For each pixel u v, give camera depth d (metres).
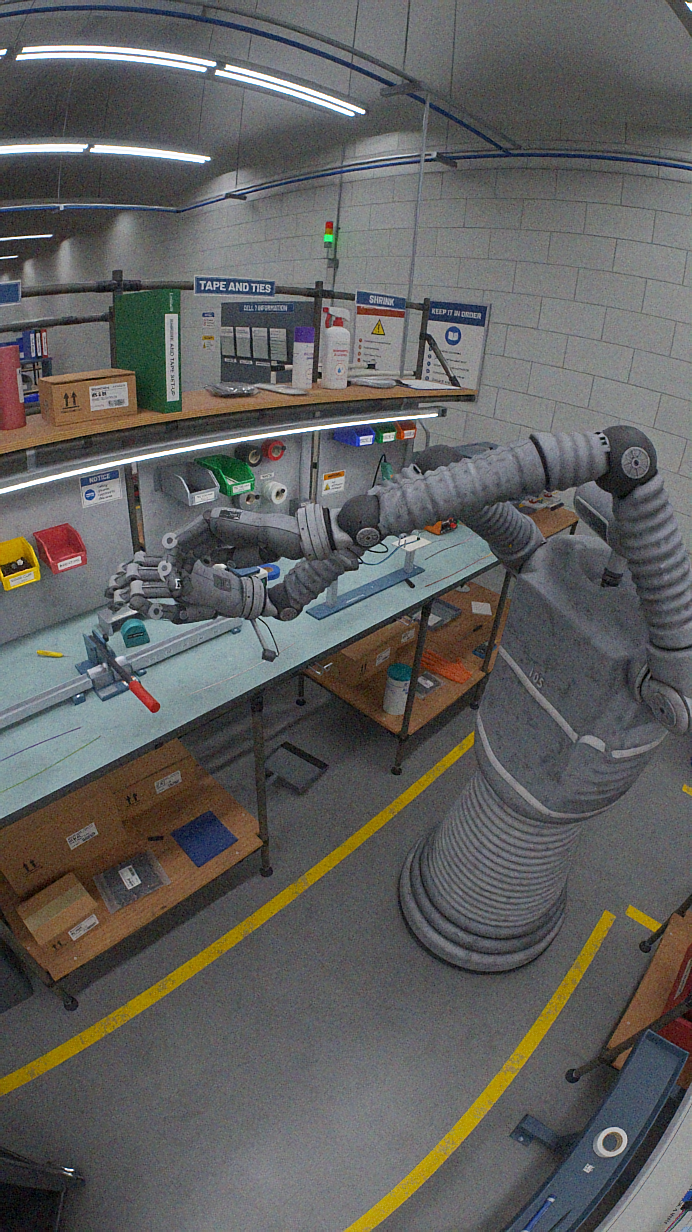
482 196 2.579
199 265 4.569
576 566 1.069
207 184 4.053
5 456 0.922
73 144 2.686
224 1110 1.083
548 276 2.561
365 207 3.139
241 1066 1.204
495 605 3.099
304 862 1.841
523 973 1.495
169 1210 0.783
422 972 1.502
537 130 2.139
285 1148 1.005
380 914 1.680
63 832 1.366
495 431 3.218
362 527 0.766
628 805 2.130
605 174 2.045
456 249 2.860
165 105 4.047
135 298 1.077
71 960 1.203
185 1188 0.856
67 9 0.600
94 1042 1.186
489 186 2.517
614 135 1.877
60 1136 0.903
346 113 2.562
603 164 2.019
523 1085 1.171
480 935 1.443
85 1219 0.678
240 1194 0.867
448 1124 1.080
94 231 5.774
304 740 2.384
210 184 4.028
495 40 1.942
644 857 1.889
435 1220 0.816
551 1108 1.097
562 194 2.266
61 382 0.998
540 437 0.708
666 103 1.593
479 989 1.451
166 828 1.639
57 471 1.013
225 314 4.557
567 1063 1.218
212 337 4.826
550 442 0.701
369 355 3.654
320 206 3.377
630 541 0.746
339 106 2.509
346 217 3.278
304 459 1.896
